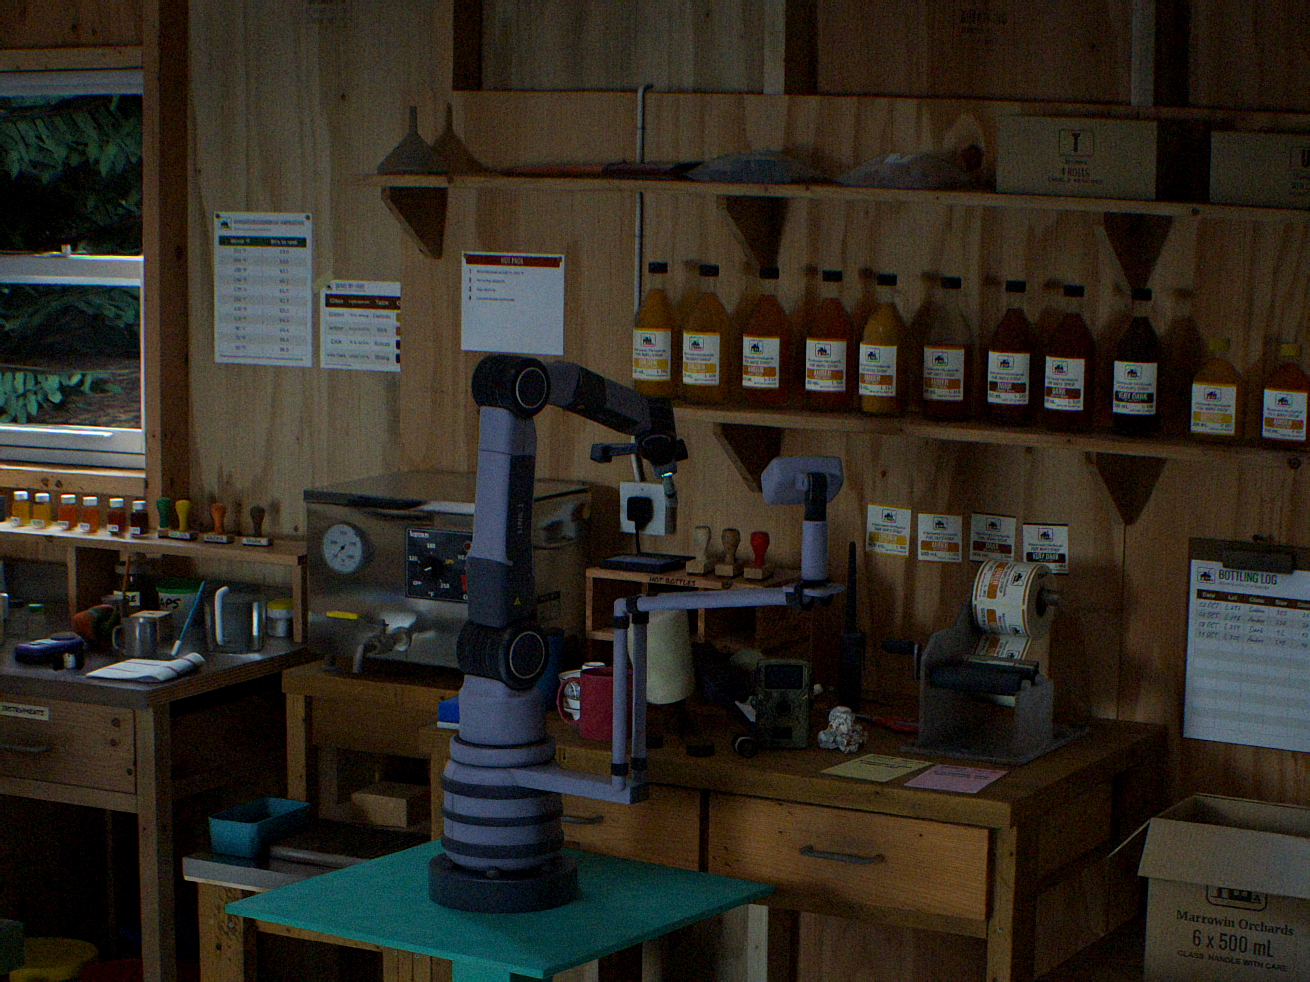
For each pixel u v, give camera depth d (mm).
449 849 4287
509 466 4164
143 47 5514
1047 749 4663
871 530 5051
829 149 4930
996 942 4437
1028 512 4917
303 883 4395
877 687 5111
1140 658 4886
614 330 5185
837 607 5111
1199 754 4876
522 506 4193
